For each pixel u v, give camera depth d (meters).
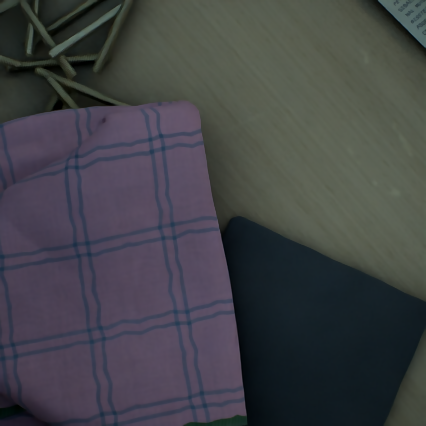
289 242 0.539
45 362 0.509
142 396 0.501
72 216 0.506
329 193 0.550
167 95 0.559
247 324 0.530
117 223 0.507
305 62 0.564
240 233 0.539
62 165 0.509
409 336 0.531
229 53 0.564
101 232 0.507
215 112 0.557
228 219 0.546
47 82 0.546
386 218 0.548
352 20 0.569
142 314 0.515
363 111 0.559
